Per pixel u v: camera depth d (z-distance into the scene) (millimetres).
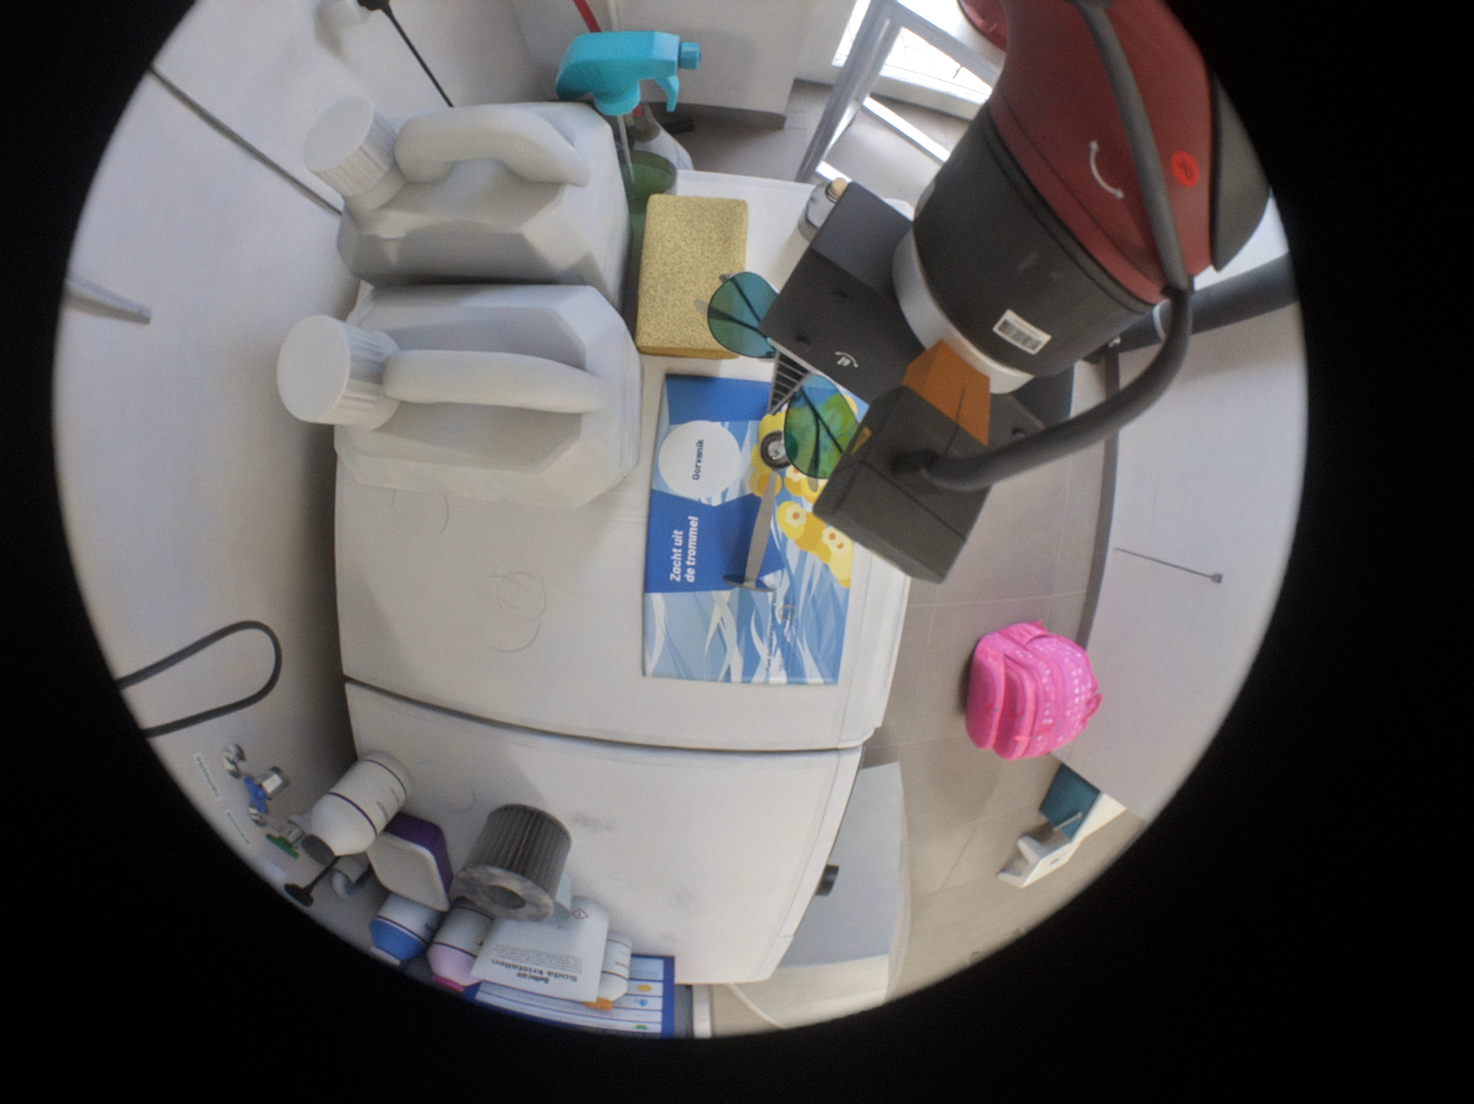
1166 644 857
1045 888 1180
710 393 515
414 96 682
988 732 1069
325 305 580
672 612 500
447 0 670
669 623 499
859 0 1476
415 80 669
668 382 516
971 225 131
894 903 637
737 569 505
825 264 179
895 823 928
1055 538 1342
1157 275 92
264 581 464
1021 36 88
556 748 493
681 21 1011
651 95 1333
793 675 495
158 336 290
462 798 484
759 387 516
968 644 1321
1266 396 586
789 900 472
